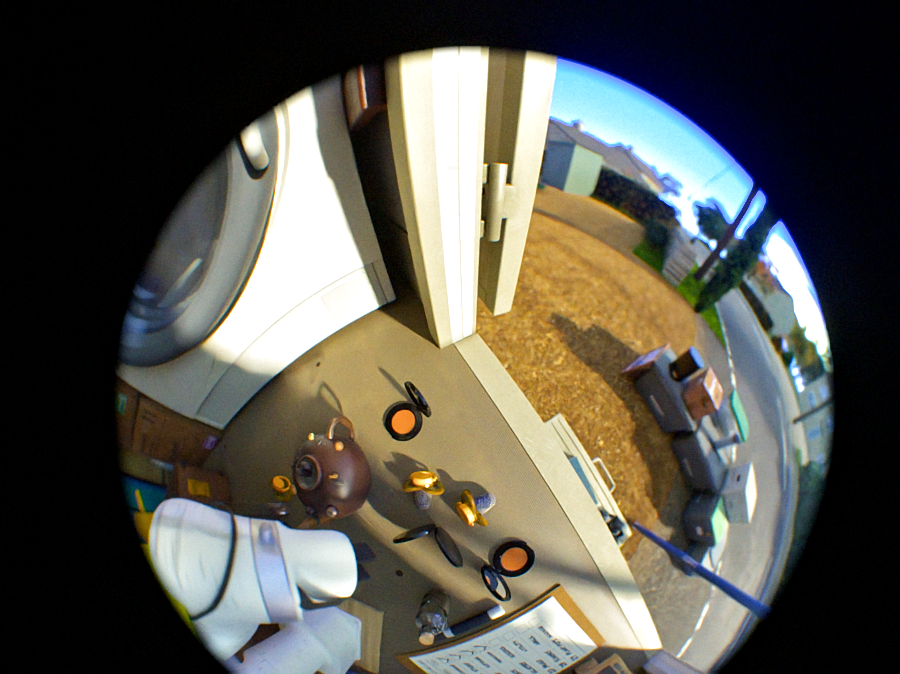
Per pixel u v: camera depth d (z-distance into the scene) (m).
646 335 1.560
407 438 0.282
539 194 3.391
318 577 0.075
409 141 0.057
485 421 0.300
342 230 0.183
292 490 0.162
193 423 0.160
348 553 0.103
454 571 0.225
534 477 0.273
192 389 0.131
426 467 0.276
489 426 0.298
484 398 0.313
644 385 1.226
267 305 0.190
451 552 0.197
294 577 0.058
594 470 0.605
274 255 0.139
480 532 0.246
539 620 0.186
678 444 1.066
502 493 0.266
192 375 0.121
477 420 0.301
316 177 0.086
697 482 0.917
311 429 0.287
